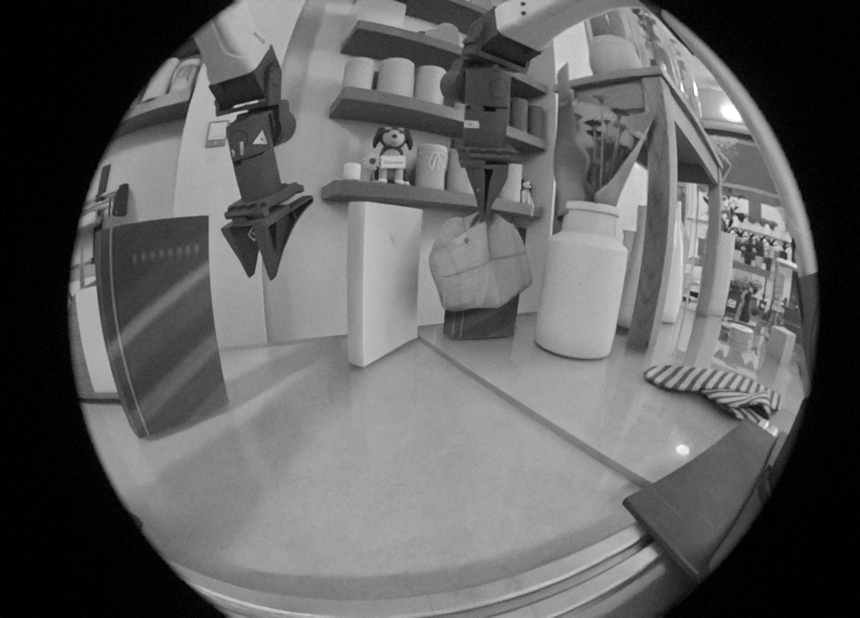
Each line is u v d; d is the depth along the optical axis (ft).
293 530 0.468
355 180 4.411
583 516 0.548
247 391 0.943
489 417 0.953
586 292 1.303
